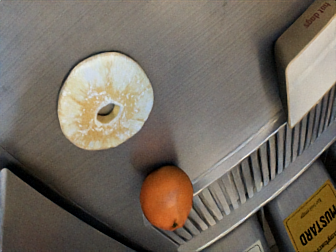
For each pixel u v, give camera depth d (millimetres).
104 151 235
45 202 220
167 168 254
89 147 216
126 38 179
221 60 208
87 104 190
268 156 319
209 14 182
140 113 207
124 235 342
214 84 221
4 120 192
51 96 190
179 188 237
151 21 176
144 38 182
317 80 233
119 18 170
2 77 172
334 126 314
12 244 161
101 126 203
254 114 262
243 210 351
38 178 237
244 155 276
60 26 163
